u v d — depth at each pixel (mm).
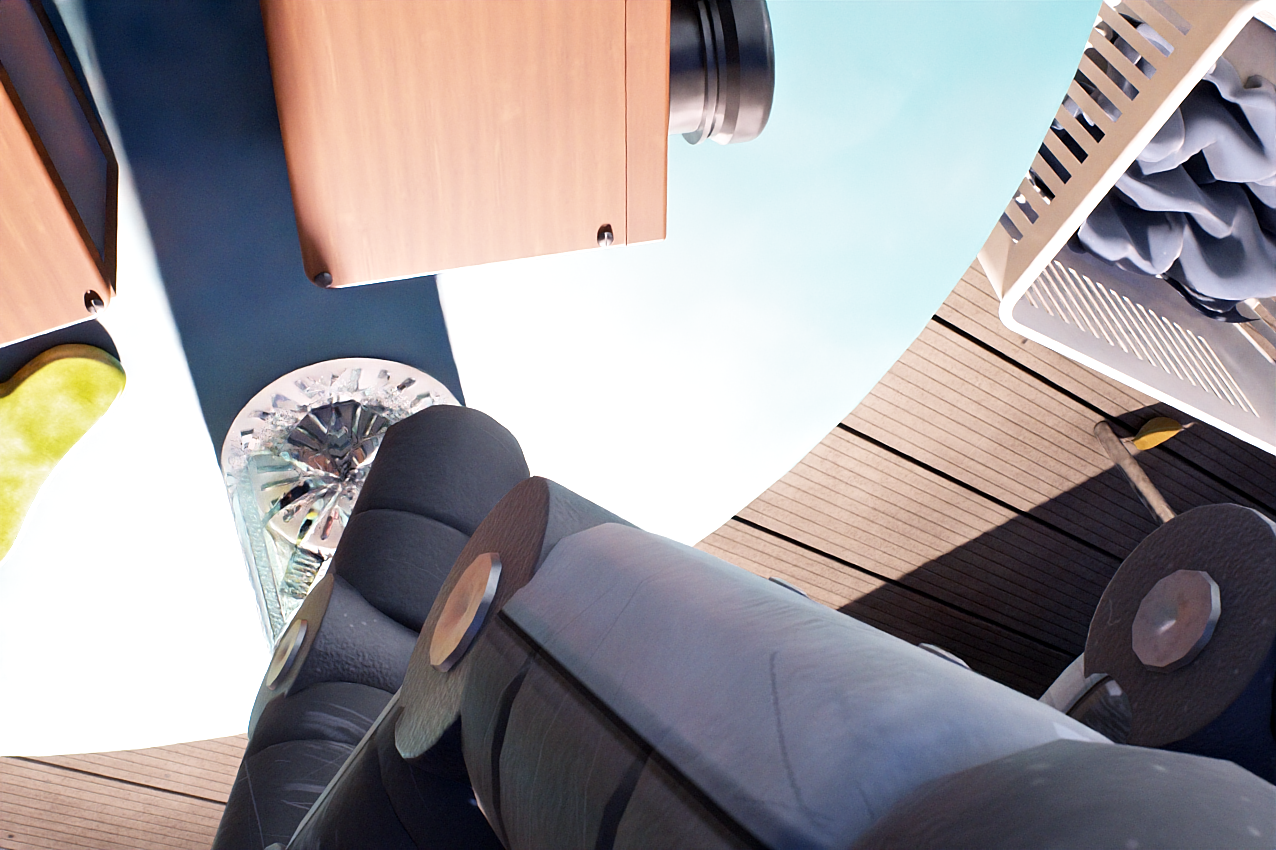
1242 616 85
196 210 388
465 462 138
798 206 437
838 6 399
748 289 452
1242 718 83
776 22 397
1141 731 88
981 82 426
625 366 459
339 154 317
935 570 1679
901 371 1470
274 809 114
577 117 326
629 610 64
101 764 1533
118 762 1538
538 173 332
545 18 309
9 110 292
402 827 85
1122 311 1389
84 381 405
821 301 462
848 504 1573
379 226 331
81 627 469
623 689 58
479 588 83
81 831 1591
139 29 354
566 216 342
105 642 476
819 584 1643
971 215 456
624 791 53
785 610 55
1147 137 1103
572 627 67
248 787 117
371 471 140
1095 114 1165
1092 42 1198
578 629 67
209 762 1573
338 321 422
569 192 338
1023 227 1195
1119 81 1229
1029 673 1855
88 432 416
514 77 316
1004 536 1673
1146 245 1314
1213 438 1659
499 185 332
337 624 126
